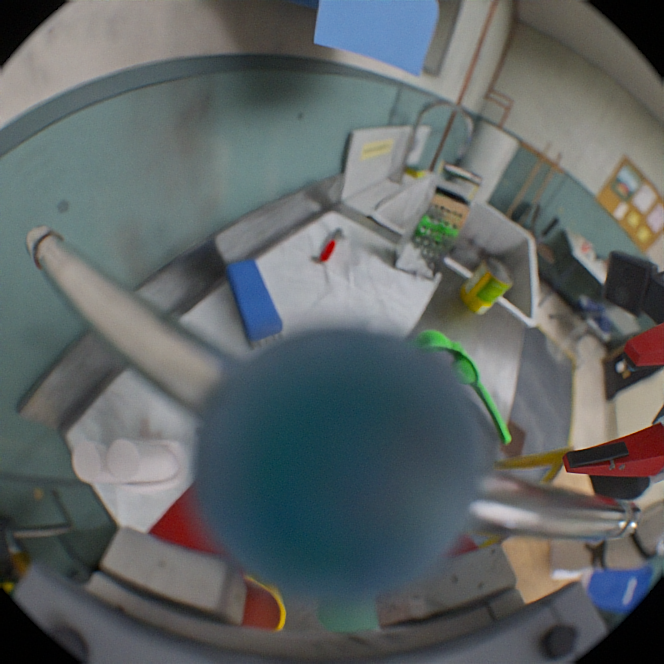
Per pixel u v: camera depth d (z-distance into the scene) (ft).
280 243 1.594
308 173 1.504
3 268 0.319
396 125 1.949
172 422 0.906
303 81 0.883
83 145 0.384
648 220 2.828
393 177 2.461
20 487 0.475
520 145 4.900
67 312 0.647
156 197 0.771
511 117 4.447
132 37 0.233
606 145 2.784
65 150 0.340
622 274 0.308
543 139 4.237
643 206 2.772
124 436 0.814
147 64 0.353
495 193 6.610
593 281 5.629
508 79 3.576
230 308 1.264
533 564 0.775
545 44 1.916
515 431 4.030
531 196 5.767
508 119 4.559
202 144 0.777
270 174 1.238
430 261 1.496
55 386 0.646
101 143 0.435
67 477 0.861
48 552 0.618
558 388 4.750
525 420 4.160
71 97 0.237
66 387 0.709
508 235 2.797
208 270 1.247
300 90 0.921
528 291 1.961
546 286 7.244
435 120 2.645
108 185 0.558
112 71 0.283
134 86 0.380
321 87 0.995
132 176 0.620
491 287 1.329
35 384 0.573
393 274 1.591
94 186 0.512
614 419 4.064
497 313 1.582
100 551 1.442
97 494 0.630
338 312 1.354
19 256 0.365
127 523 0.609
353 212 1.947
